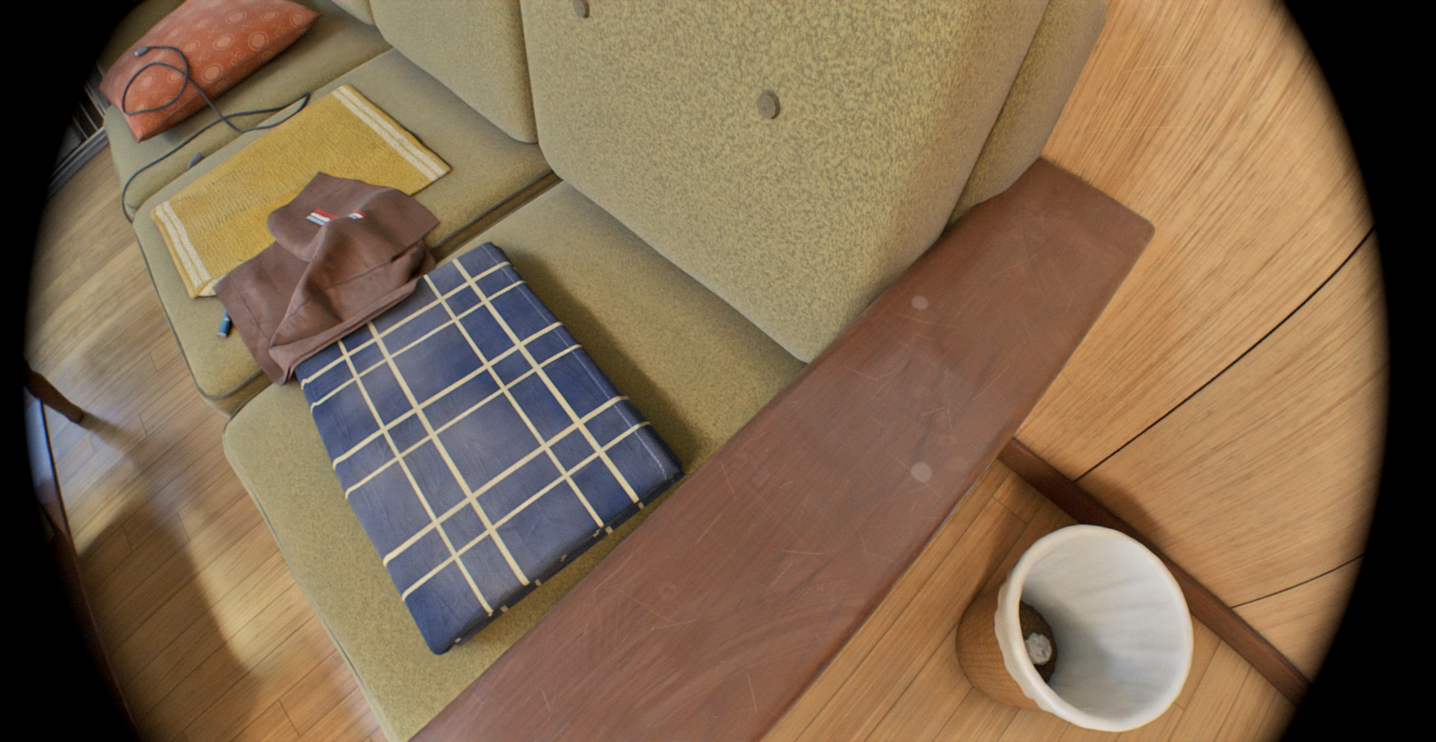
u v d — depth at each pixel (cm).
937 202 44.5
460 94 84.0
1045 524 97.7
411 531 50.6
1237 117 45.9
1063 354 44.4
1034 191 53.1
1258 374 58.7
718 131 50.4
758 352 65.6
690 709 33.1
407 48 88.0
